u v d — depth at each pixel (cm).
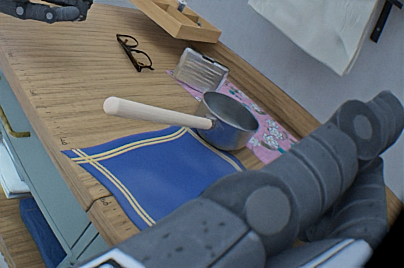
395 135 7.1
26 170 55.2
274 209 5.7
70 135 42.1
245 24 84.9
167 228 6.0
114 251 5.7
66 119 44.9
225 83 78.2
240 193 6.2
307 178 6.2
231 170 45.8
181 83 68.7
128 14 99.8
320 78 65.3
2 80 64.8
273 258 5.0
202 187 40.2
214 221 5.7
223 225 5.5
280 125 67.1
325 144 7.0
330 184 6.1
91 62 63.0
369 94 53.2
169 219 6.4
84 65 60.9
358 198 6.2
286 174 6.5
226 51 85.8
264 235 5.3
